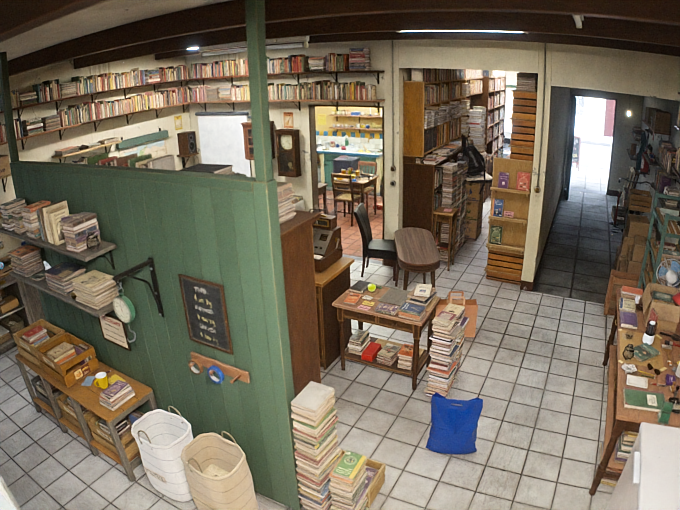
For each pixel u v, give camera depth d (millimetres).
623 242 6126
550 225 7885
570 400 4003
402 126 6260
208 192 2404
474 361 4689
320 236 4594
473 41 5325
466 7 1999
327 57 6055
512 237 6048
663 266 4088
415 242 5659
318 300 4389
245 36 4249
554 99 5745
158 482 3061
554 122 6074
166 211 2609
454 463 3440
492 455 3483
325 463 2788
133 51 4989
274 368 2615
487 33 4616
